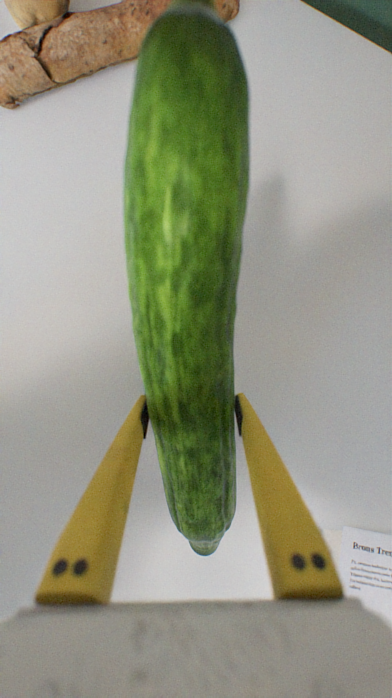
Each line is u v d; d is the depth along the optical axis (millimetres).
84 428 266
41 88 321
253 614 68
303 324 288
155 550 248
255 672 59
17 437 263
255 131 331
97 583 82
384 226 311
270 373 278
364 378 279
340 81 346
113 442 128
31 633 65
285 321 289
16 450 261
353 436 269
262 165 322
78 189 312
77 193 311
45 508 252
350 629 65
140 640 64
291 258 302
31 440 263
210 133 86
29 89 317
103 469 114
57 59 308
